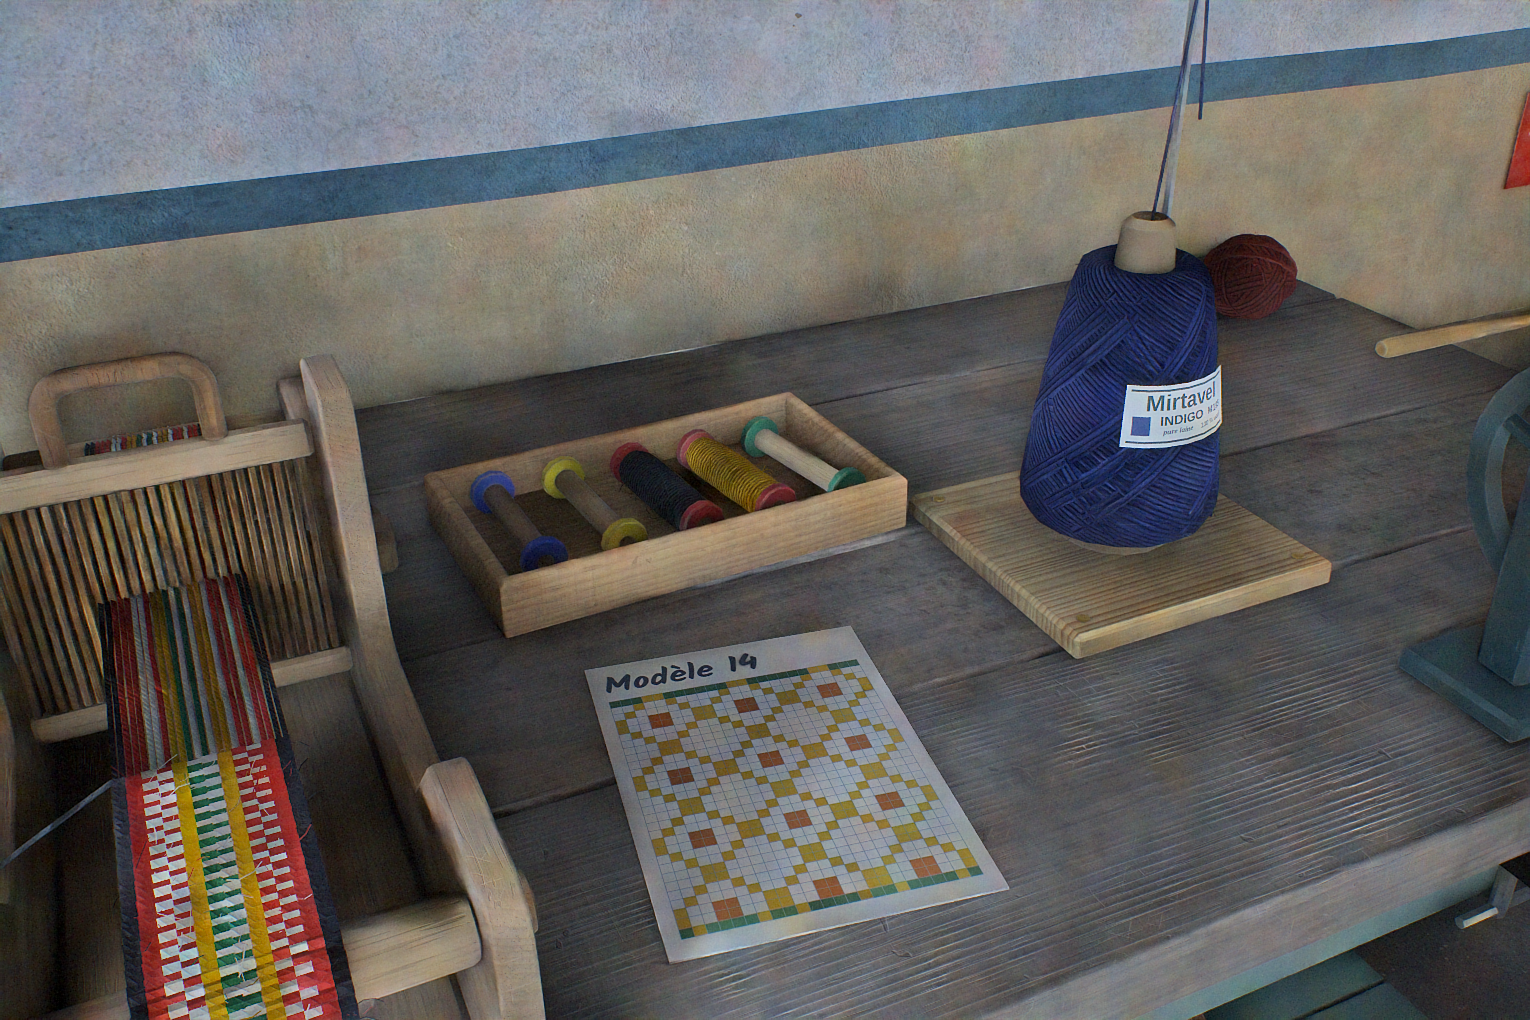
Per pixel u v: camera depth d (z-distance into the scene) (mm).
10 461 716
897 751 679
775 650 755
